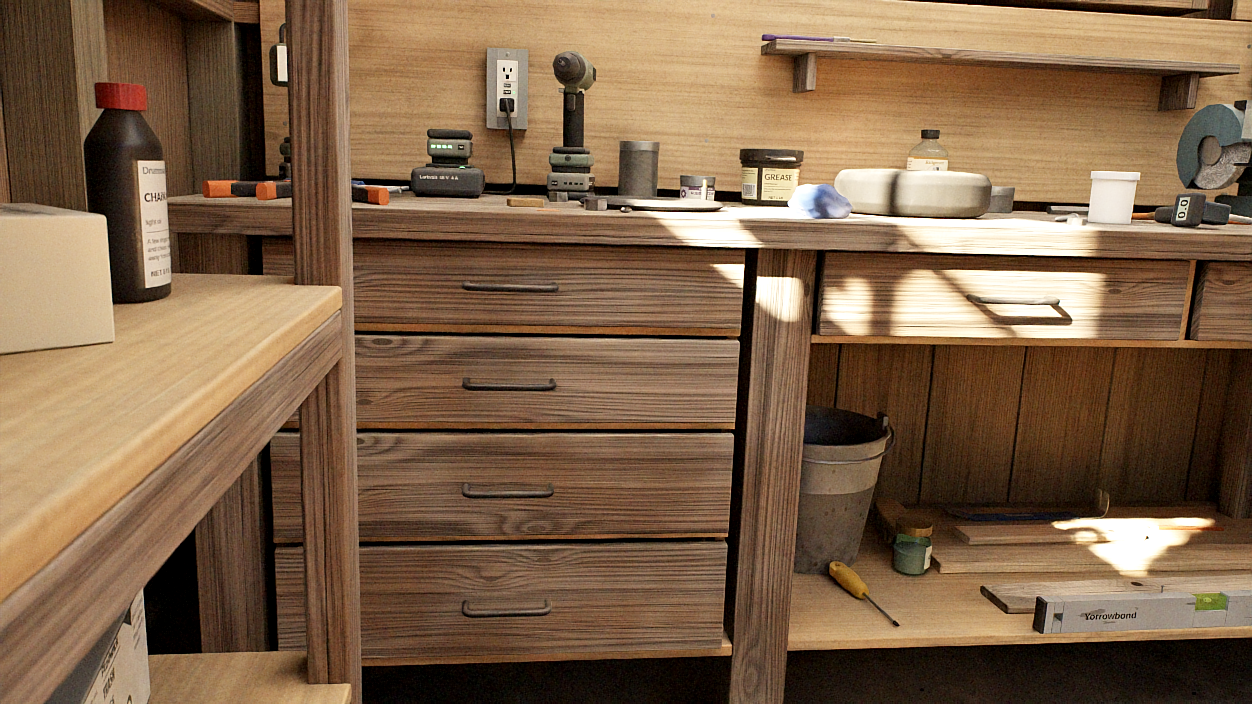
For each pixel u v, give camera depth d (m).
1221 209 1.473
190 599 1.725
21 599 0.271
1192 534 2.014
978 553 1.821
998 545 1.914
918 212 1.489
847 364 2.159
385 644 1.384
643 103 1.881
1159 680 1.837
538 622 1.406
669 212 1.392
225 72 1.796
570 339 1.328
